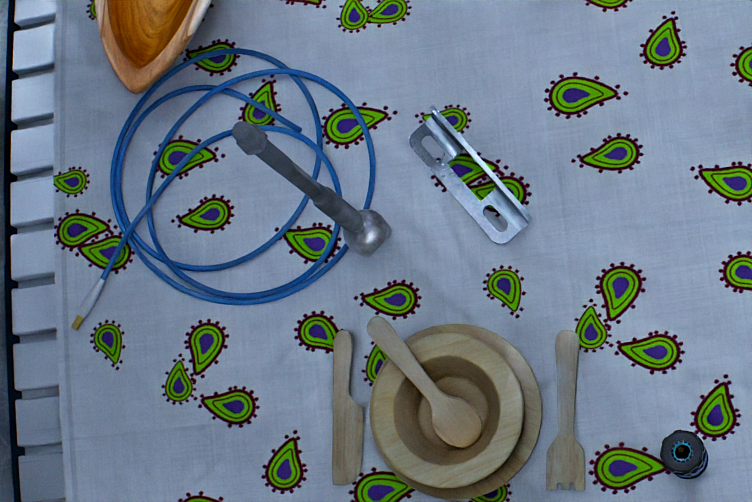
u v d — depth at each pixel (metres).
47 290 1.015
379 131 1.034
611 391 0.977
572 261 1.002
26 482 0.977
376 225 0.968
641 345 0.984
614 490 0.959
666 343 0.984
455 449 0.958
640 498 0.957
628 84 1.034
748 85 1.030
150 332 1.002
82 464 0.978
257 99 1.045
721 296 0.991
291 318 1.000
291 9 1.063
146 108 1.048
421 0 1.059
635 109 1.029
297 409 0.983
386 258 1.008
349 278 1.006
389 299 1.001
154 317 1.005
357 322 0.997
